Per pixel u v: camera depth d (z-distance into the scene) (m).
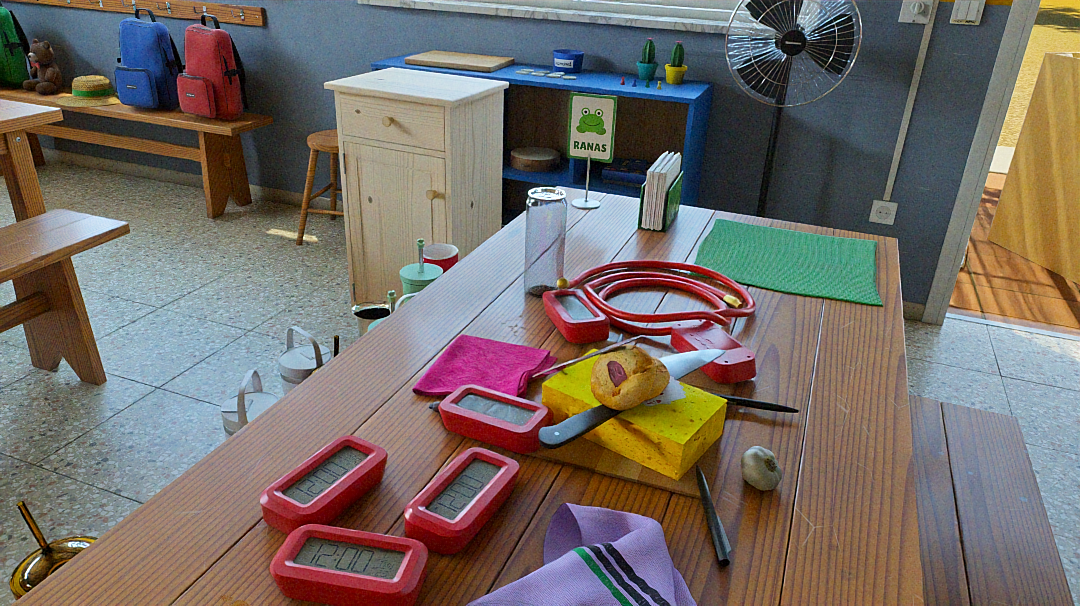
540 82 2.716
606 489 0.839
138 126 3.999
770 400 1.013
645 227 1.570
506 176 2.921
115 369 2.398
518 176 2.902
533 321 1.190
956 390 2.475
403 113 2.255
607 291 1.273
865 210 2.835
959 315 2.971
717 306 1.247
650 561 0.712
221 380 2.363
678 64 2.744
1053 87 3.353
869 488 0.858
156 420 2.166
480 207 2.483
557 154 3.009
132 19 3.487
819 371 1.086
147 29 3.445
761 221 1.649
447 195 2.300
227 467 0.849
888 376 1.081
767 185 2.702
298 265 3.166
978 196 2.668
